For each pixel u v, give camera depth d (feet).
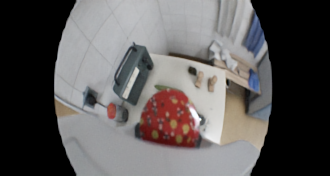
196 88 1.253
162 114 0.266
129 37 1.592
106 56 1.150
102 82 1.169
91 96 0.809
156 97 0.272
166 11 2.470
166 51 4.007
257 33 0.738
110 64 1.284
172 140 0.246
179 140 0.242
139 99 1.475
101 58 1.052
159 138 0.254
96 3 0.564
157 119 0.265
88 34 0.668
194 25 2.515
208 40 2.722
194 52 3.682
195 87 1.263
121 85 1.062
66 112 0.402
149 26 2.199
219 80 1.168
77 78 0.639
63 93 0.369
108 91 1.341
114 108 1.063
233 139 2.289
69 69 0.460
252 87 1.518
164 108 0.268
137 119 1.357
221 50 2.189
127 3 1.184
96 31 0.798
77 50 0.547
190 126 0.243
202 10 1.868
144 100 1.440
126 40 1.532
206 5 1.645
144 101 1.433
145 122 0.265
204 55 3.503
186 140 0.238
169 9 2.360
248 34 1.139
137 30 1.773
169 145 0.244
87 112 0.858
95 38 0.824
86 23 0.556
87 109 0.875
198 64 1.377
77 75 0.632
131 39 1.670
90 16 0.574
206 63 3.841
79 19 0.395
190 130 0.241
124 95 1.075
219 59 2.298
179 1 1.961
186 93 1.275
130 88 1.160
